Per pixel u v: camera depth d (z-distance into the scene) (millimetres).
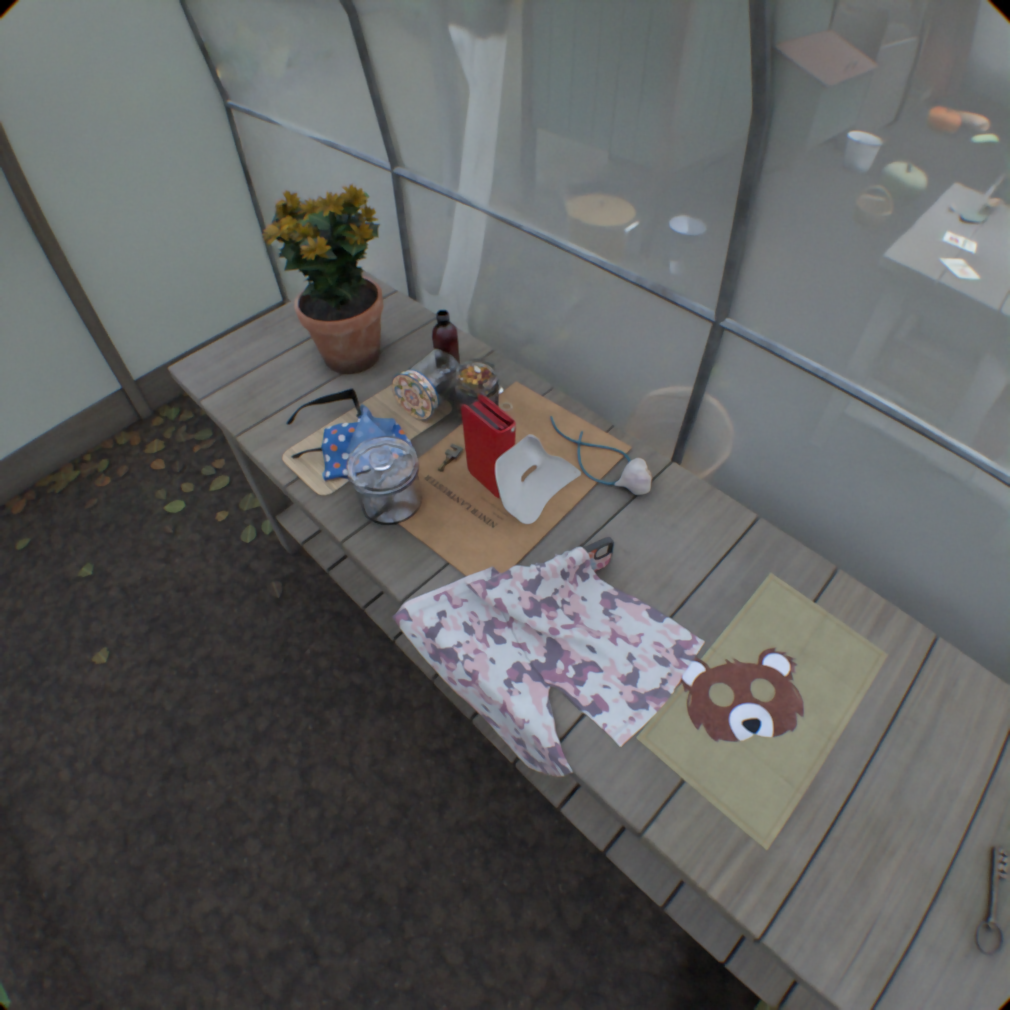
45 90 1443
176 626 1728
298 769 1482
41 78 1414
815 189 763
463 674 894
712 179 872
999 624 955
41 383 1915
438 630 921
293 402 1253
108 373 2081
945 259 686
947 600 1006
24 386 1876
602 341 1284
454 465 1129
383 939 1253
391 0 1023
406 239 1591
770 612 937
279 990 1184
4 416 1874
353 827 1399
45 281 1751
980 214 618
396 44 1124
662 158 903
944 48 489
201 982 1185
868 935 660
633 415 1360
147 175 1804
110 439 2200
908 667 873
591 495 1087
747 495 1242
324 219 1055
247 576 1832
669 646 904
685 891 1137
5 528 1954
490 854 1362
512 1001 1178
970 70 487
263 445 1174
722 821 753
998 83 473
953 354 760
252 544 1905
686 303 1068
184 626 1728
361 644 1691
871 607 938
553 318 1352
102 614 1751
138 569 1849
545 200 1143
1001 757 782
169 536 1927
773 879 708
